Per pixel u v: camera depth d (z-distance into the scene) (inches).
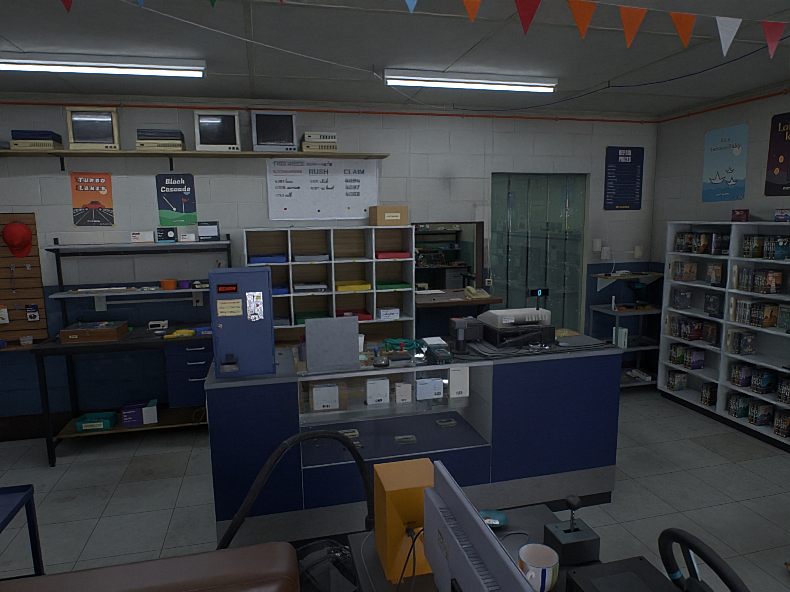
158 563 53.69
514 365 108.11
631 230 198.83
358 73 133.58
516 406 109.62
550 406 111.58
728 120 165.26
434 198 178.77
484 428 112.71
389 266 177.91
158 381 166.04
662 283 197.12
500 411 108.89
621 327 187.80
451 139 177.18
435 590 51.50
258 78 136.63
